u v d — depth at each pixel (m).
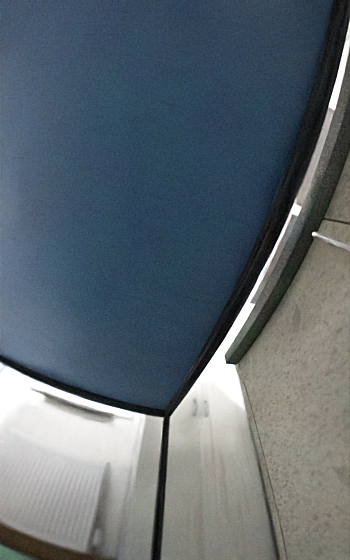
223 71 0.195
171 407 0.620
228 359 0.519
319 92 0.173
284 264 0.369
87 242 0.347
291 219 0.723
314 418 0.206
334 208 0.276
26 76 0.178
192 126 0.245
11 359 0.611
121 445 0.958
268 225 0.297
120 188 0.297
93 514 0.483
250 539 0.364
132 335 0.467
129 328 0.455
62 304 0.429
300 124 0.225
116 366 0.544
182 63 0.191
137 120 0.241
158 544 0.239
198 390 1.179
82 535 0.369
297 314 0.333
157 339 0.470
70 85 0.201
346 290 0.228
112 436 0.997
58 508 0.446
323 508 0.107
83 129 0.244
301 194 0.752
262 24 0.140
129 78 0.204
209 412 1.032
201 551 0.321
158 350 0.492
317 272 0.303
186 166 0.278
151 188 0.297
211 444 0.830
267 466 0.241
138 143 0.260
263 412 0.327
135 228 0.333
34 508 0.395
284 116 0.223
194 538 0.374
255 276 0.339
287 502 0.158
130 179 0.290
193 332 0.454
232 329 1.828
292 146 0.247
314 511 0.114
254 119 0.232
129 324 0.448
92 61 0.182
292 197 0.264
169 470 0.658
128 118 0.239
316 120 0.202
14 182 0.281
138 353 0.503
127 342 0.482
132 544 0.318
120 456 0.887
